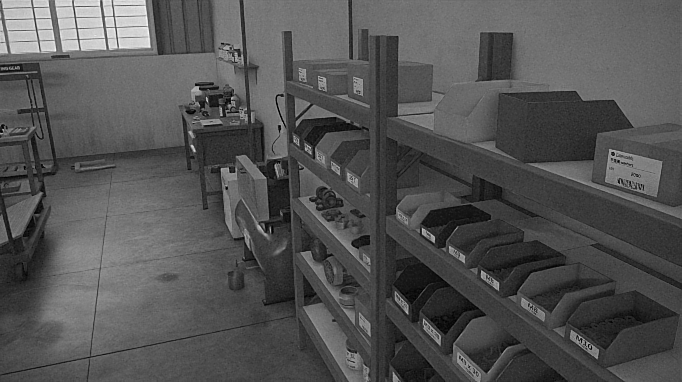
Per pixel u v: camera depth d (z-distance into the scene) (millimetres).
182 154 7960
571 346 1038
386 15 2615
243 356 3128
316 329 2876
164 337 3331
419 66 1902
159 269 4256
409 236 1607
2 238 4054
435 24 2206
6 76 6809
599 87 1457
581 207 943
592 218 922
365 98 1922
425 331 1616
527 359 1316
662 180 851
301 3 3867
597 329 1052
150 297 3822
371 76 1720
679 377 939
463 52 2044
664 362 981
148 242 4786
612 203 877
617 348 965
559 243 1504
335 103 2069
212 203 5782
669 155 834
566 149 1110
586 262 1390
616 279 1296
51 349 3221
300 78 2583
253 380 2916
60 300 3799
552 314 1084
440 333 1528
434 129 1415
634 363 981
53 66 7554
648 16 1288
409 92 1918
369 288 1974
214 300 3766
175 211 5560
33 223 4497
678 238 771
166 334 3363
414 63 1978
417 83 1918
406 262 2041
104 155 8008
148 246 4700
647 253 1378
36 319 3555
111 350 3204
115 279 4101
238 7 6090
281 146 4977
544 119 1084
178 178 6737
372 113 1750
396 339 2139
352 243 2286
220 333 3364
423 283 1842
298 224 2955
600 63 1443
